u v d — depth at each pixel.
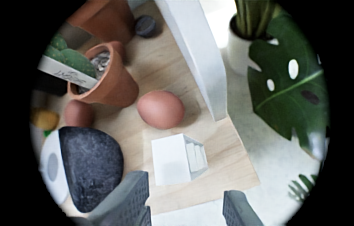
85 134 0.194
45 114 0.296
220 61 0.083
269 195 0.612
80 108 0.245
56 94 0.343
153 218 0.765
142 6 0.363
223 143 0.185
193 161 0.126
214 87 0.101
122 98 0.225
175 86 0.238
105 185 0.171
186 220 0.705
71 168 0.160
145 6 0.357
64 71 0.127
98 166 0.172
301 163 0.601
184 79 0.236
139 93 0.261
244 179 0.163
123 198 0.055
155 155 0.106
